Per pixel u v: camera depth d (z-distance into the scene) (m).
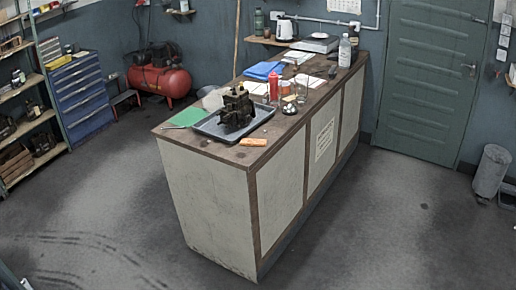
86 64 3.139
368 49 2.661
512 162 2.323
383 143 3.050
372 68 2.732
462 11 2.024
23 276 1.874
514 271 1.720
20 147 2.958
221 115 1.617
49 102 3.072
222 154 1.476
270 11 2.978
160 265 2.071
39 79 2.698
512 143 2.254
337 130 2.436
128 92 3.913
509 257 1.833
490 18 1.907
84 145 3.366
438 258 1.964
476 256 1.912
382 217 2.348
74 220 2.408
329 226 2.319
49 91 2.819
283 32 2.792
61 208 2.523
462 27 2.091
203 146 1.535
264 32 2.939
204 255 2.132
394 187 2.613
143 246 2.209
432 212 2.333
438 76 2.419
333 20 2.695
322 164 2.344
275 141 1.548
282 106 1.828
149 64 3.894
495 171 2.167
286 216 2.019
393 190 2.584
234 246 1.835
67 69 2.919
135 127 3.627
